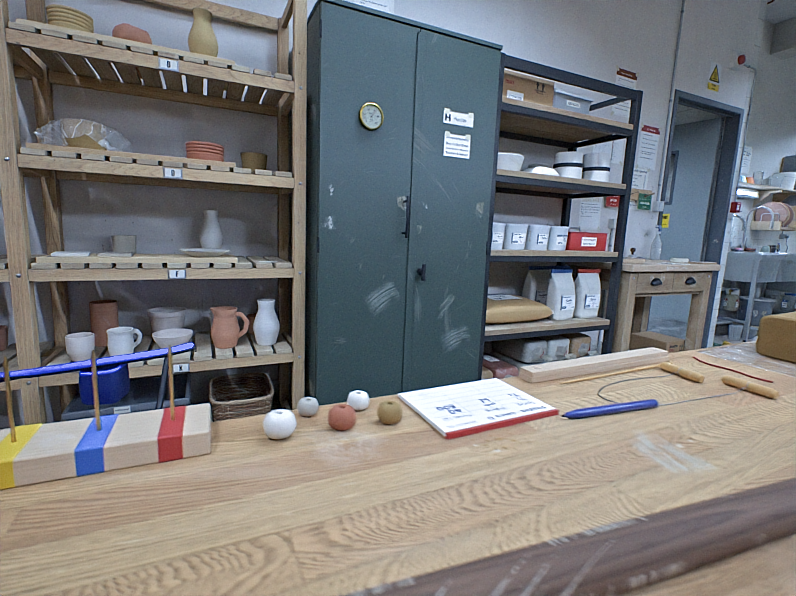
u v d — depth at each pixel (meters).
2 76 1.180
